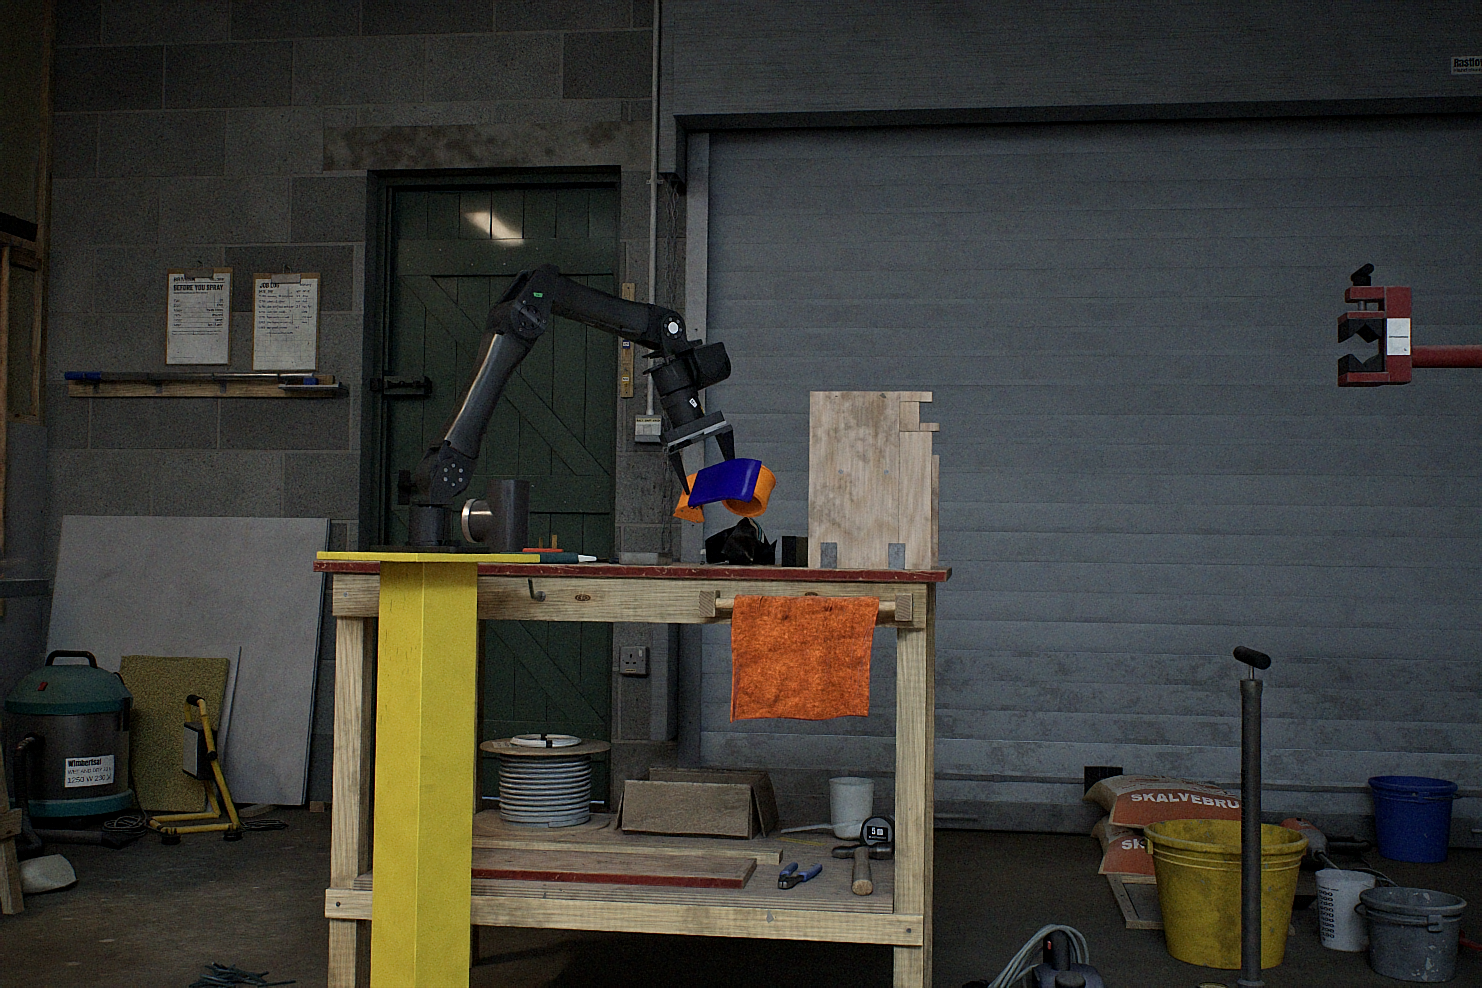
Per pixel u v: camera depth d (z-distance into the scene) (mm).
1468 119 4719
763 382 4954
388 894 2278
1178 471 4765
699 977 3099
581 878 2520
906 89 4666
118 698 4643
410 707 2263
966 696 4793
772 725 4869
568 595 2500
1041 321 4845
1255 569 4705
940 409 4867
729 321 4975
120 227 5305
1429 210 4714
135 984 2994
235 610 5101
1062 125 4881
